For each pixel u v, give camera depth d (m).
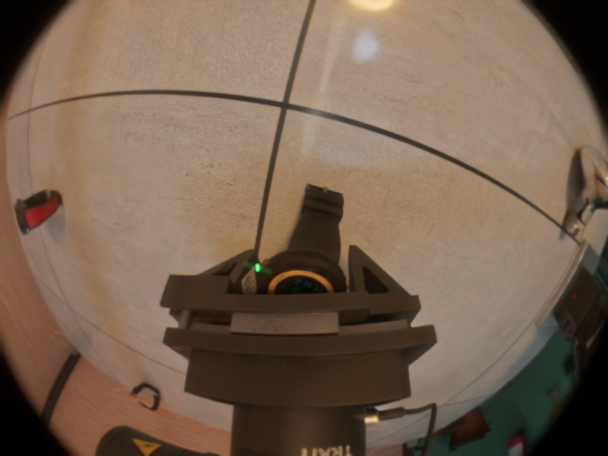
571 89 0.073
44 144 0.160
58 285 0.293
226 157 0.160
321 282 0.124
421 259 0.182
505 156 0.133
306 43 0.121
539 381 0.665
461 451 0.789
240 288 0.113
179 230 0.192
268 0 0.106
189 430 0.472
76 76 0.125
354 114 0.140
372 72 0.125
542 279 0.180
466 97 0.121
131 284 0.236
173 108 0.145
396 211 0.166
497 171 0.140
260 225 0.182
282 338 0.079
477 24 0.089
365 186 0.160
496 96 0.114
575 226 0.120
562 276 0.174
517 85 0.104
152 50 0.123
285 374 0.073
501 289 0.190
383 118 0.138
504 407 0.862
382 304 0.109
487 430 0.617
